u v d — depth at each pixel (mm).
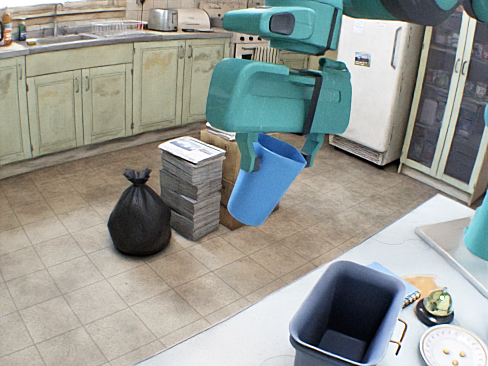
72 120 2844
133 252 2039
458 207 1210
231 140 2212
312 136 520
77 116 2858
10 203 2377
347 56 3242
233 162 2241
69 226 2242
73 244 2098
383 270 876
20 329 1508
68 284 1815
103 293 1799
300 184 3012
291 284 830
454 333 701
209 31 3374
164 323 1687
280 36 399
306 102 472
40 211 2342
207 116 429
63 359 1421
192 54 3339
